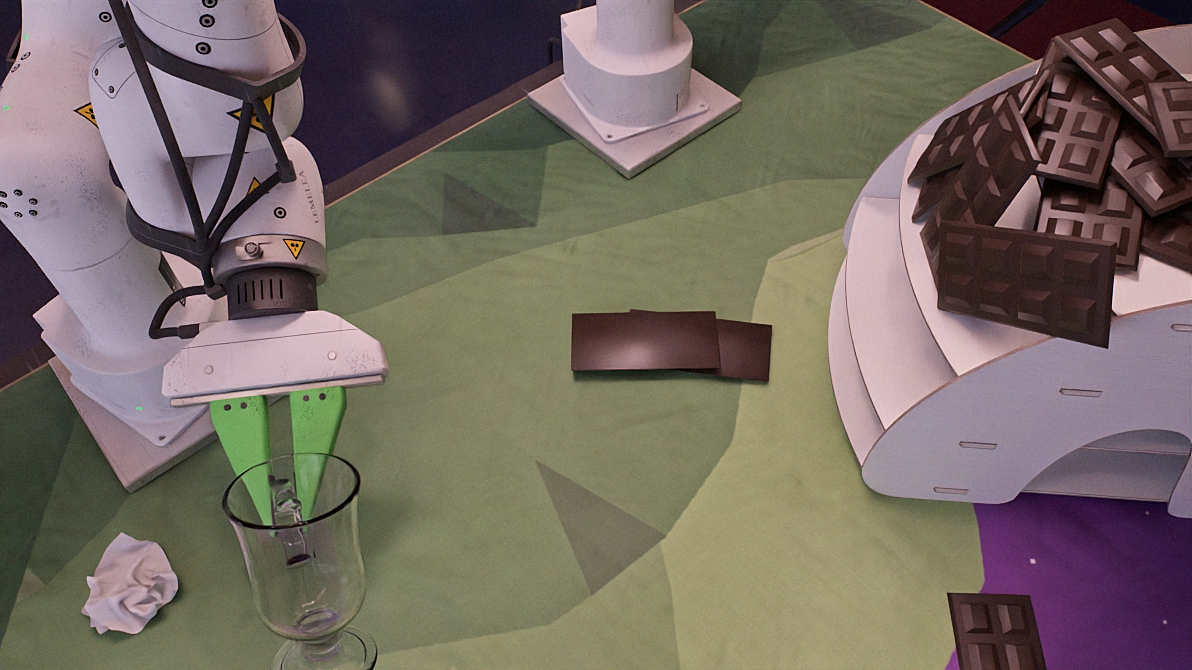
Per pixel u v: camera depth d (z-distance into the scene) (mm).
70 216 612
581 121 1002
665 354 808
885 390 691
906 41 1107
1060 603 680
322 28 2476
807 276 880
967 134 643
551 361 824
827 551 710
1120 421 623
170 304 639
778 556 708
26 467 765
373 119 2239
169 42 507
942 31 1118
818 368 815
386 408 796
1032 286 564
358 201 952
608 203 944
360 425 786
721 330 833
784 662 658
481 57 2383
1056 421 630
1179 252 564
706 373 804
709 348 811
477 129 1018
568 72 1010
